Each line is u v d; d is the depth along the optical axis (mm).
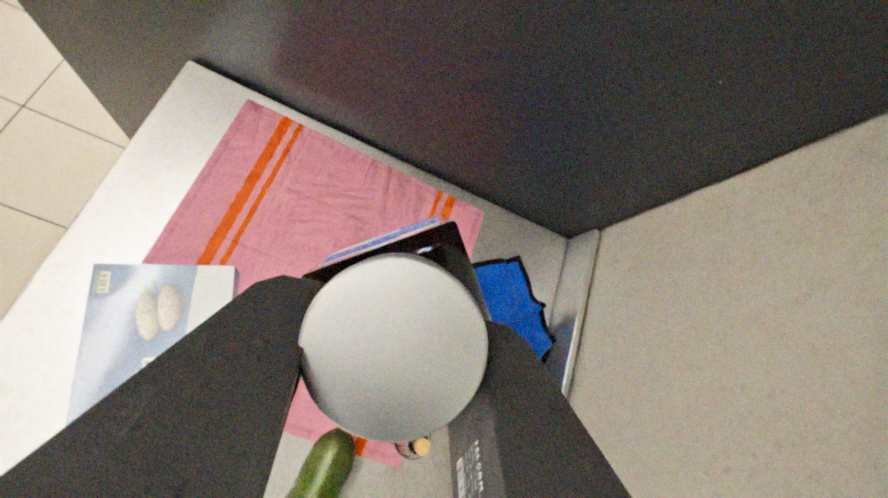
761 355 316
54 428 382
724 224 397
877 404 243
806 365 285
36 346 392
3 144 1191
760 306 332
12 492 50
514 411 87
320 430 453
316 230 507
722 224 399
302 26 403
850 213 298
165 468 57
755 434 297
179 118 488
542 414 89
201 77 509
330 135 545
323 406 82
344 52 418
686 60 310
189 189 471
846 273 285
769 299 327
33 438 375
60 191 1208
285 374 76
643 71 330
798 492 261
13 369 383
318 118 549
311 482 401
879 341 254
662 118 367
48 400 385
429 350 84
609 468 83
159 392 66
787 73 295
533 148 464
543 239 615
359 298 83
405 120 492
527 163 493
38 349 392
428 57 389
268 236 486
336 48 416
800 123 328
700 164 404
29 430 376
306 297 94
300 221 503
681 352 383
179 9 437
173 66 544
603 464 84
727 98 328
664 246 460
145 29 489
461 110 443
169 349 72
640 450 381
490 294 553
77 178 1230
